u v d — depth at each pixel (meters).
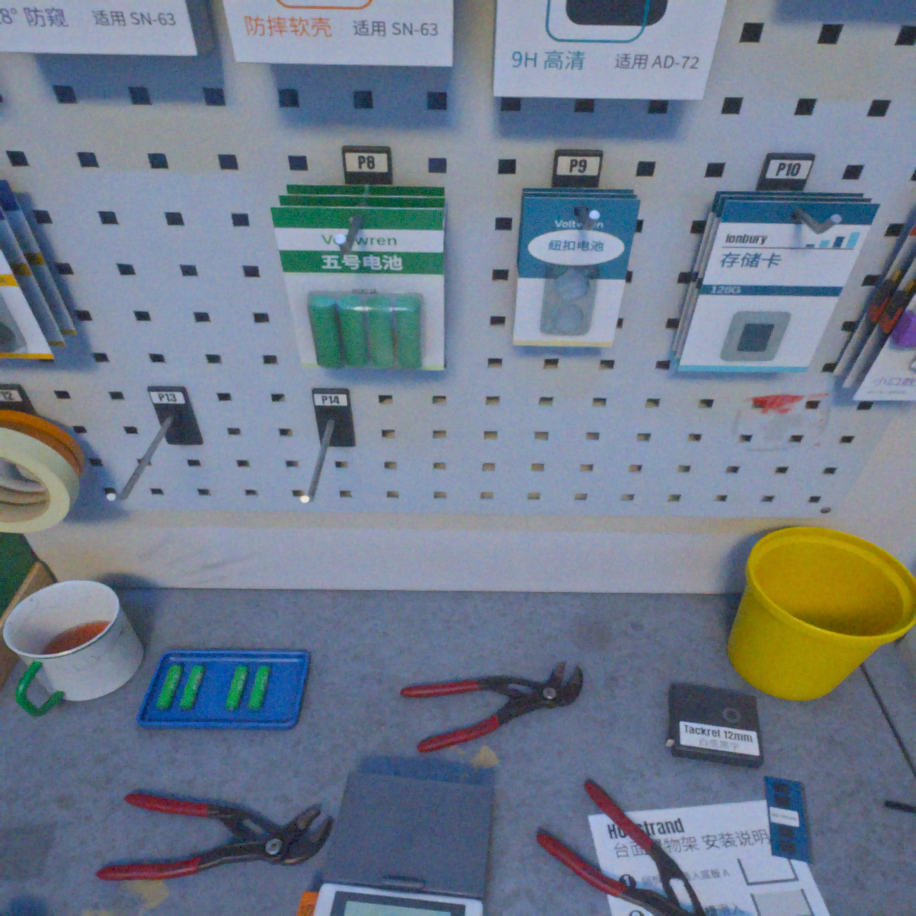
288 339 0.508
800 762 0.618
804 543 0.659
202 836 0.562
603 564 0.731
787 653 0.611
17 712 0.642
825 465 0.597
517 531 0.694
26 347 0.455
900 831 0.574
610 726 0.641
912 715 0.654
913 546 0.709
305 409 0.554
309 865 0.547
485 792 0.549
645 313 0.492
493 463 0.628
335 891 0.494
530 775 0.605
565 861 0.544
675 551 0.716
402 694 0.654
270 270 0.470
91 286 0.478
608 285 0.435
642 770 0.610
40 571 0.718
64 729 0.630
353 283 0.415
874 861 0.556
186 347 0.513
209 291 0.481
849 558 0.653
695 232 0.475
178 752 0.616
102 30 0.336
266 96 0.394
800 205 0.399
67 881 0.536
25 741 0.621
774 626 0.602
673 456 0.590
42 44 0.340
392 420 0.562
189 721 0.634
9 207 0.422
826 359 0.520
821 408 0.553
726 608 0.747
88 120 0.403
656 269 0.469
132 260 0.465
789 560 0.673
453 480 0.610
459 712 0.649
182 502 0.631
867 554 0.643
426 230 0.388
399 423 0.564
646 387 0.538
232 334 0.505
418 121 0.403
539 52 0.342
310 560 0.727
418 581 0.752
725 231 0.410
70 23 0.334
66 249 0.459
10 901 0.525
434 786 0.552
